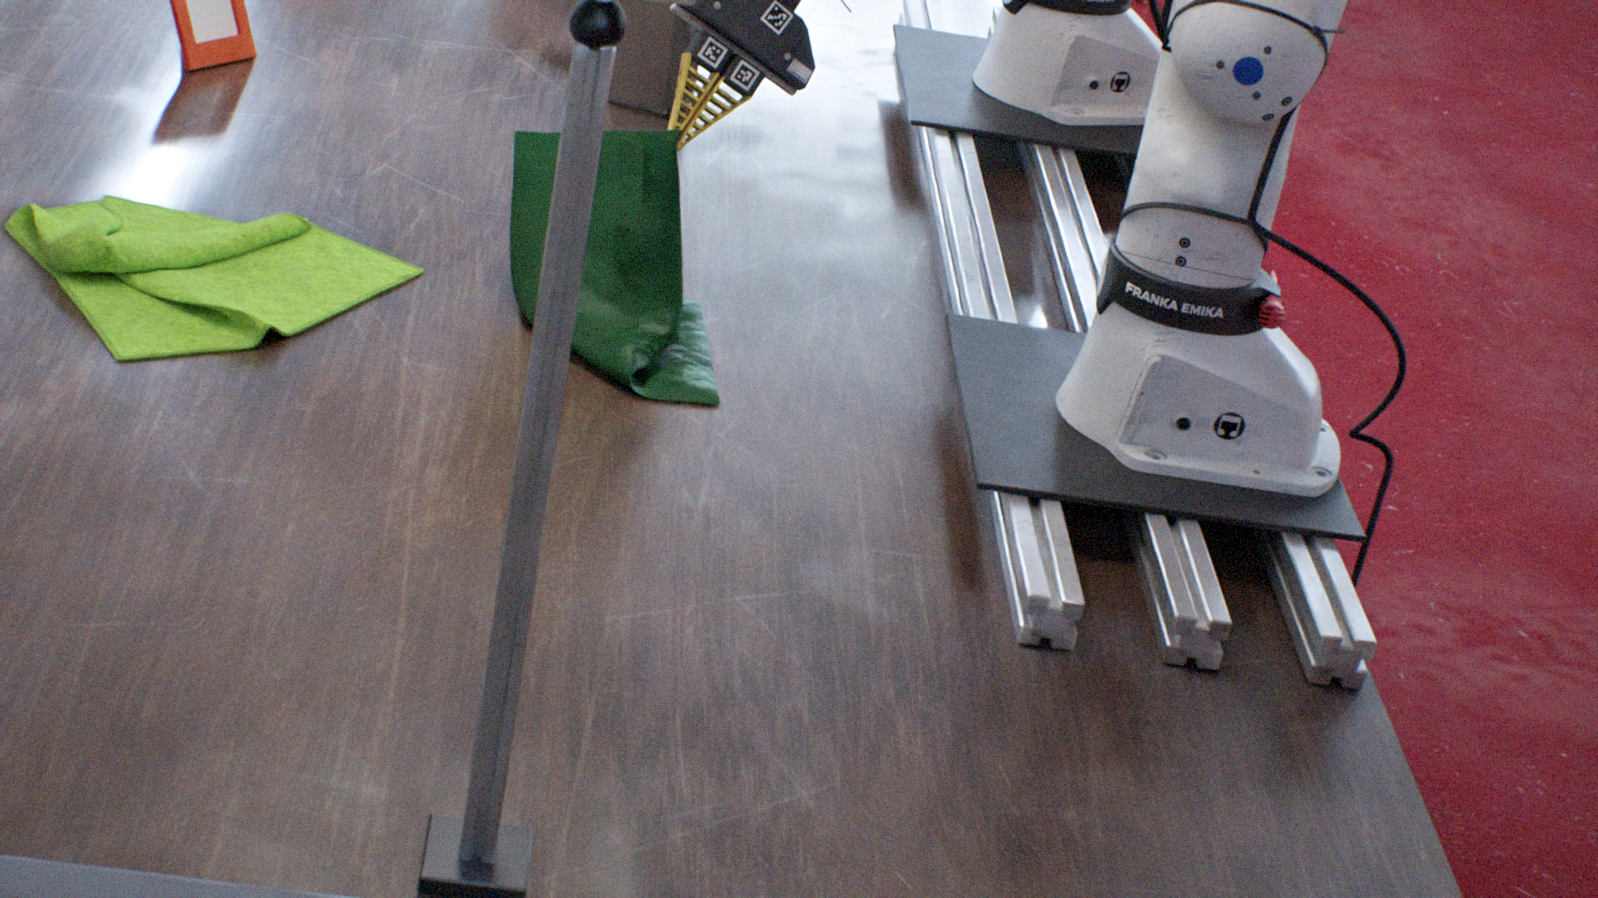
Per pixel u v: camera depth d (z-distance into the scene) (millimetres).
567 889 1470
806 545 1866
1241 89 1788
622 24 1244
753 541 1859
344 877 1446
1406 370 4512
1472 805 3305
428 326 2078
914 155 2607
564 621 1721
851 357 2160
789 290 2260
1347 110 5748
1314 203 5181
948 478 1996
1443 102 5920
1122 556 1932
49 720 1529
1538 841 3256
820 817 1573
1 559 1673
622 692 1658
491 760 1435
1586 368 4658
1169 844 1610
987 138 2687
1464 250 5088
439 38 2675
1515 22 6624
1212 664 1803
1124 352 1965
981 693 1729
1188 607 1797
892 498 1952
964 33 2986
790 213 2416
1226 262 1926
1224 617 1794
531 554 1371
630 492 1892
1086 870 1571
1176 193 1909
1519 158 5653
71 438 1825
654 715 1641
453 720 1599
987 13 3069
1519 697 3569
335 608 1688
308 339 2022
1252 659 1830
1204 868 1594
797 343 2167
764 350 2144
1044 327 2167
